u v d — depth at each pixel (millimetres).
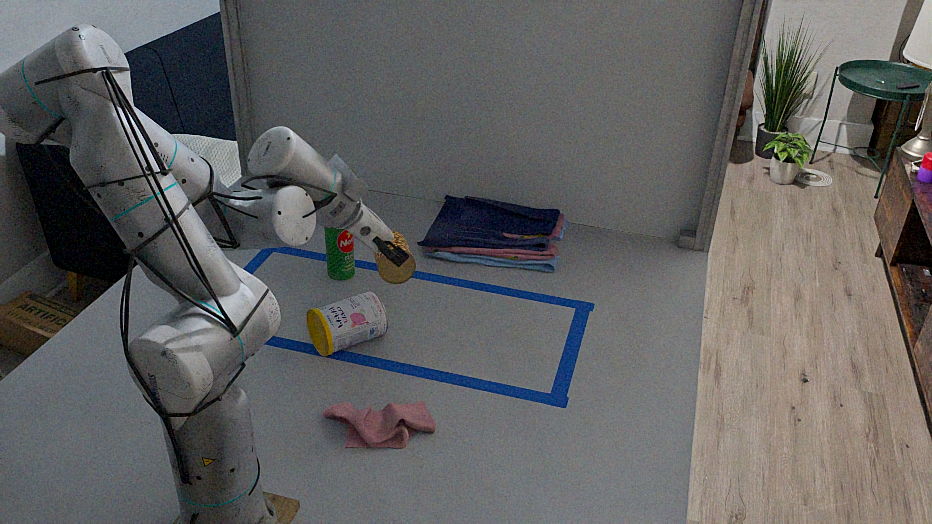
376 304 1757
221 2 2178
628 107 2051
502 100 2137
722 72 1945
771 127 4312
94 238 2879
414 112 2226
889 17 4106
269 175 1351
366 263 2062
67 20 3052
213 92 3524
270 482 1455
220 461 1196
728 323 3135
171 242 1123
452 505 1421
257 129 2397
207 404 1128
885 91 3793
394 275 1650
